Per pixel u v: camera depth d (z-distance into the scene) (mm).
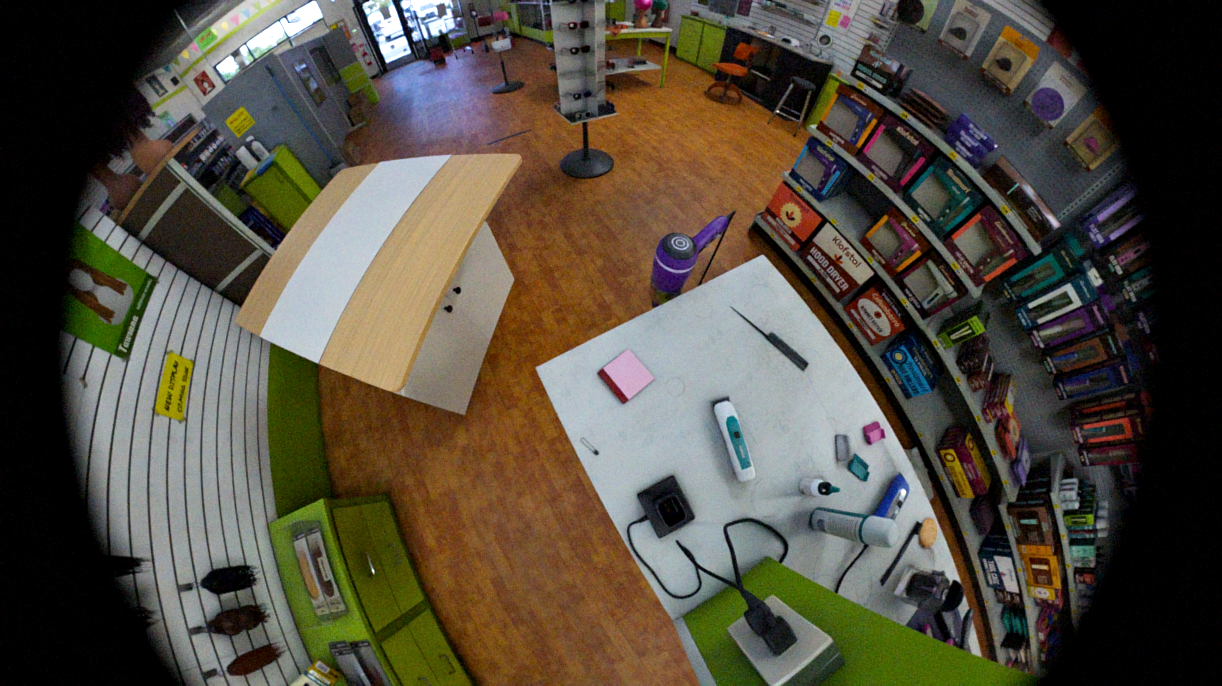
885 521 250
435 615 906
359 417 1304
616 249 1773
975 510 822
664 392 495
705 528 399
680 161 2220
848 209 1289
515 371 1436
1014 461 622
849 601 188
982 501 820
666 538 394
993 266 621
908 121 683
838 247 1301
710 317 558
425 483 1185
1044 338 483
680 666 838
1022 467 571
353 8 2852
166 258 428
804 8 1863
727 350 528
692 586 359
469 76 3553
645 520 399
